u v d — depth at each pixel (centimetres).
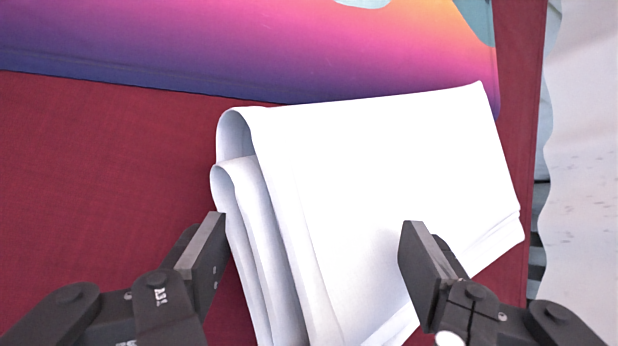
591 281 28.5
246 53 18.3
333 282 11.5
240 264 12.4
